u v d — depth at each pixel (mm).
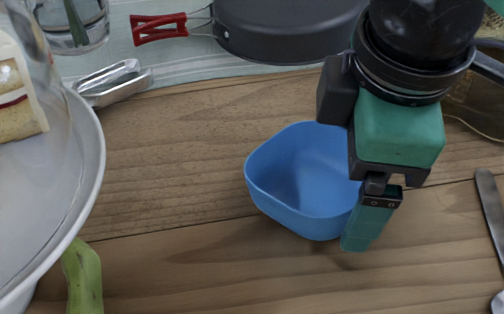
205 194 504
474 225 460
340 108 372
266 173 492
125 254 459
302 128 500
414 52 313
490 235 452
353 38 344
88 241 472
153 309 420
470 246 445
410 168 353
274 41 627
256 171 482
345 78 365
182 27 674
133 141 563
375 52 326
